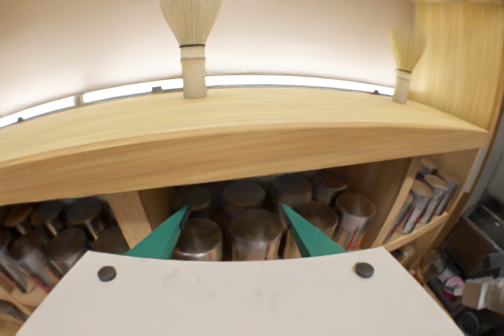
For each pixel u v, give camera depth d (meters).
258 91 0.220
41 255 0.200
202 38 0.156
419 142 0.133
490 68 0.144
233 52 0.250
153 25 0.209
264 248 0.239
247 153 0.104
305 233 0.118
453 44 0.196
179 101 0.172
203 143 0.096
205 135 0.095
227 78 0.241
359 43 0.271
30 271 0.183
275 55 0.263
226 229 0.348
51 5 0.148
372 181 0.302
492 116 0.164
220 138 0.097
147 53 0.226
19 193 0.082
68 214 0.262
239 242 0.244
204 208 0.296
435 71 0.253
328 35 0.258
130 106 0.169
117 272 0.052
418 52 0.183
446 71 0.230
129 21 0.198
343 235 0.291
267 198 0.467
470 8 0.132
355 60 0.286
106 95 0.214
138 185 0.099
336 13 0.241
